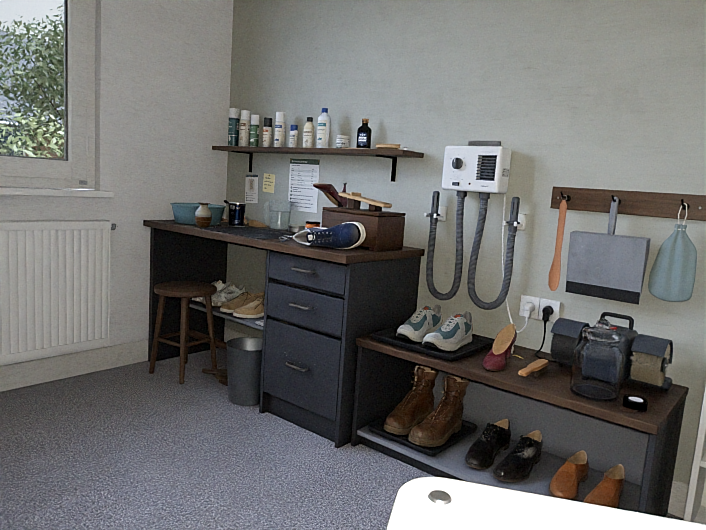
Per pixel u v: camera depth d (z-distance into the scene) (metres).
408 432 2.191
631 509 1.781
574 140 2.029
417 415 2.279
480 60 2.239
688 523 0.262
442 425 2.135
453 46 2.310
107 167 2.741
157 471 1.937
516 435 2.215
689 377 1.847
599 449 2.016
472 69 2.263
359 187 2.669
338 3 2.677
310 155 2.857
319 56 2.775
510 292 2.222
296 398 2.320
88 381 2.697
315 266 2.203
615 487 1.785
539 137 2.109
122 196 2.821
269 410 2.480
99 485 1.827
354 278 2.121
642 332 1.928
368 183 2.634
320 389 2.229
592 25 1.965
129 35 2.731
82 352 2.766
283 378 2.362
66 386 2.618
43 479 1.839
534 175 2.130
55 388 2.586
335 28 2.699
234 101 3.203
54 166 2.579
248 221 3.194
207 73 3.092
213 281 3.261
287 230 2.877
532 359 2.034
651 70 1.858
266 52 3.011
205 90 3.098
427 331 2.190
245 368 2.503
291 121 2.926
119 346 2.912
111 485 1.832
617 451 1.977
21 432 2.145
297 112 2.895
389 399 2.364
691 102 1.793
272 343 2.392
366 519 1.745
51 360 2.656
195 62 3.026
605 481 1.806
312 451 2.158
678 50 1.806
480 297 2.306
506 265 2.162
